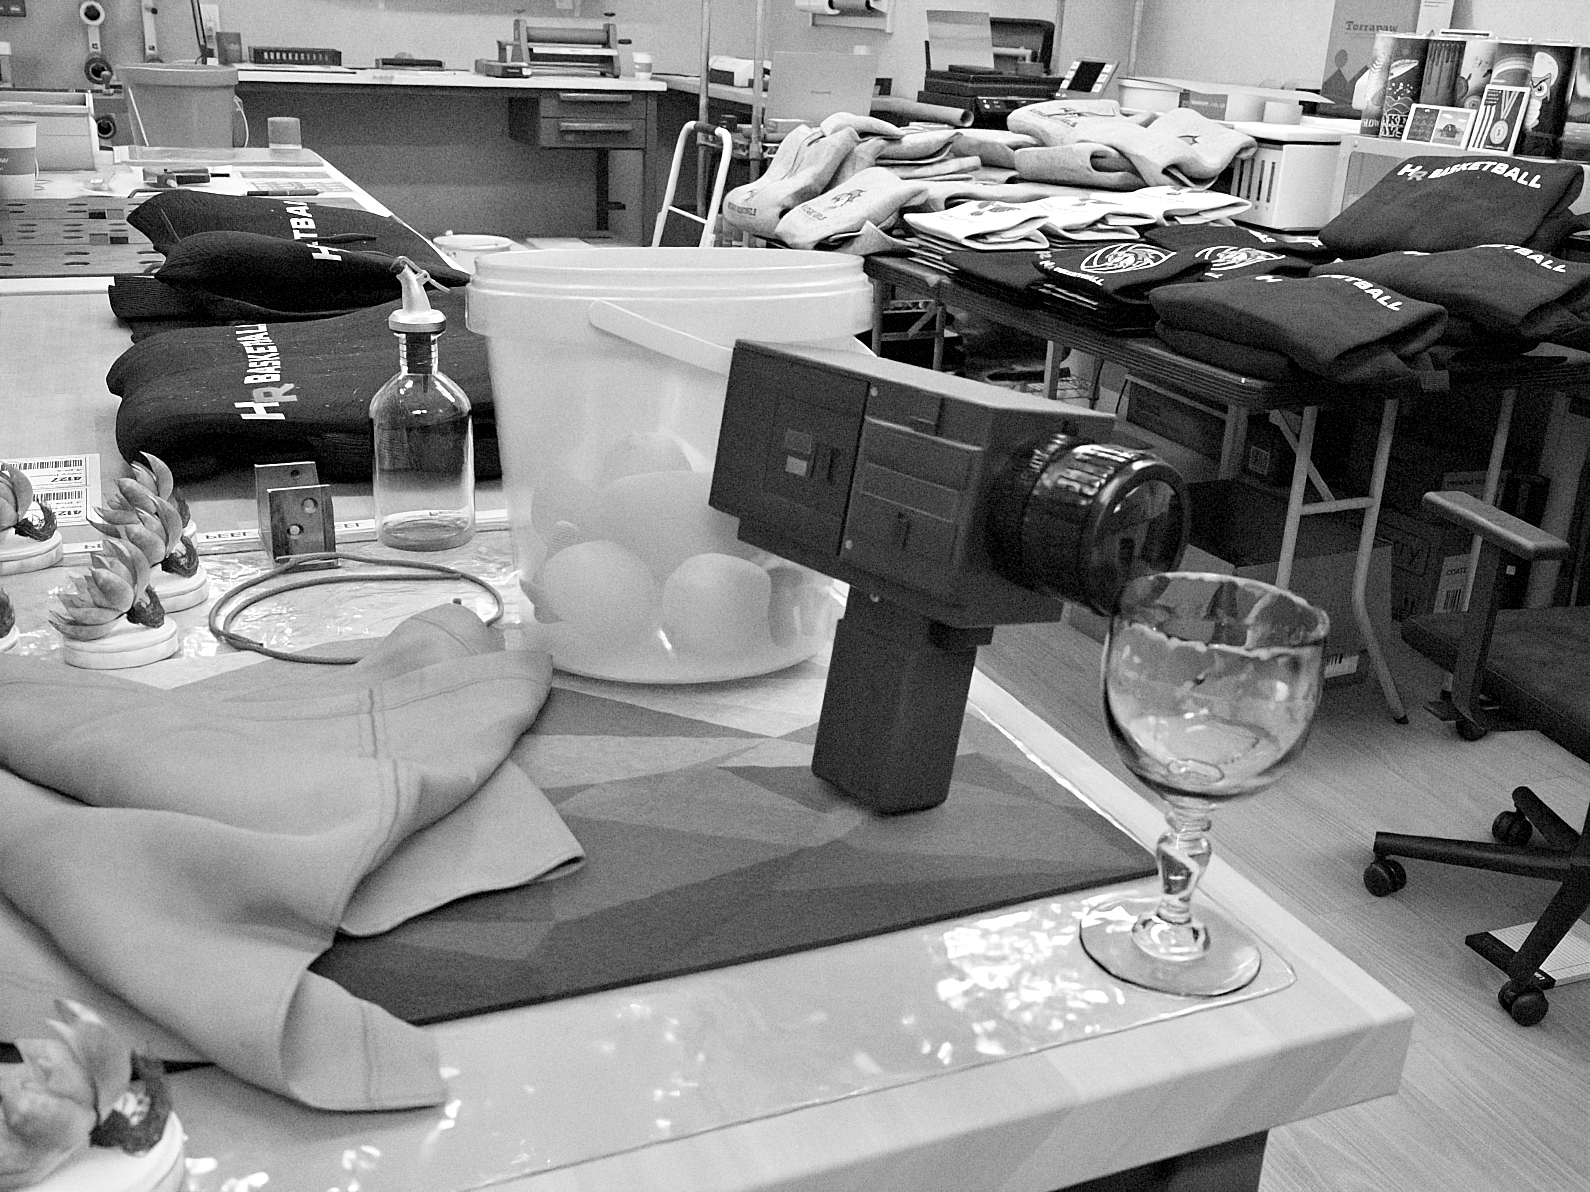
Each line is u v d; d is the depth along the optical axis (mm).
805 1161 487
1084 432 636
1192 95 3866
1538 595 3361
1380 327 2273
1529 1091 1969
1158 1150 546
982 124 4560
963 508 605
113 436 1209
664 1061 529
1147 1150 544
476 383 1123
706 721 771
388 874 619
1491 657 2151
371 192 6948
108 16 6322
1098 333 2654
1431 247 2682
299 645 836
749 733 760
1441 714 2189
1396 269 2473
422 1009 544
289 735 718
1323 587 3005
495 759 687
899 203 3335
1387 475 3520
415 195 7026
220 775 623
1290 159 3480
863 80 4471
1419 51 3149
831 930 602
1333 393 2402
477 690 749
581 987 560
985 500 608
